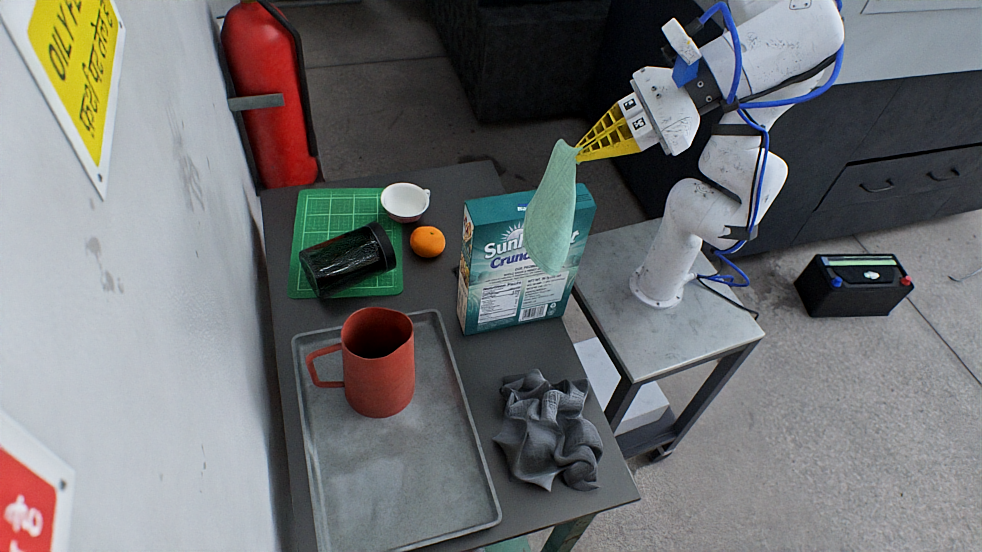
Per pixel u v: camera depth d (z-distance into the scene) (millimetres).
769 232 2348
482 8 2497
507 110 2791
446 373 1076
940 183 2449
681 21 2074
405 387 989
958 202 2642
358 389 954
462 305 1094
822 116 1890
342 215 1290
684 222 1189
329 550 874
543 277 1060
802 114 1853
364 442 982
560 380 1094
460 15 2766
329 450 968
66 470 308
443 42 3166
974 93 2037
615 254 1470
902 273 2328
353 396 981
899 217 2582
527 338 1144
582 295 1385
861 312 2377
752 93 649
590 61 2713
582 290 1391
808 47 611
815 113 1868
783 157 1996
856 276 2280
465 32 2737
